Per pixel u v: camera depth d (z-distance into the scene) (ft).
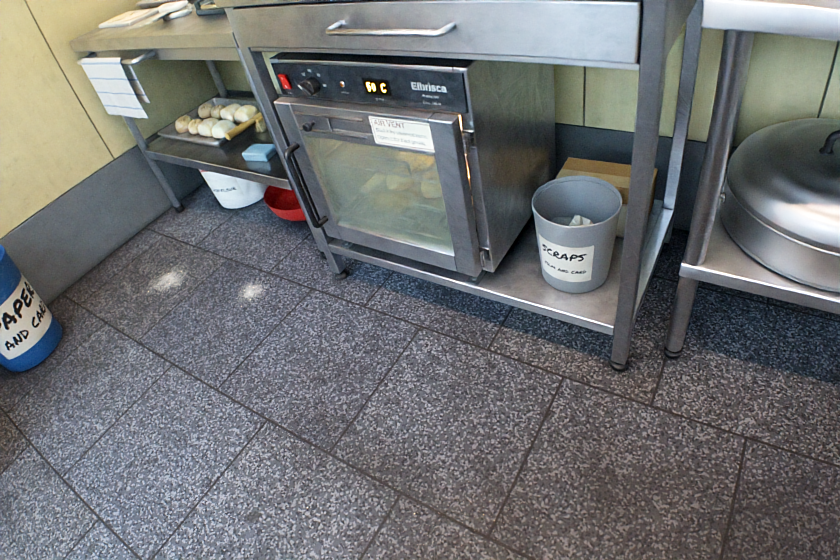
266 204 6.362
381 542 3.116
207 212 6.457
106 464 3.815
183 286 5.381
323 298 4.892
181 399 4.218
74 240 5.669
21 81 4.753
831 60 3.246
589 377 3.783
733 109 2.409
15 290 4.477
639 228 2.841
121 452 3.885
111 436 4.018
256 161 5.138
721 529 2.835
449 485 3.334
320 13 2.928
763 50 3.452
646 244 4.048
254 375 4.301
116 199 6.018
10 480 3.787
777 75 3.510
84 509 3.528
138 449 3.888
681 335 3.583
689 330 3.949
